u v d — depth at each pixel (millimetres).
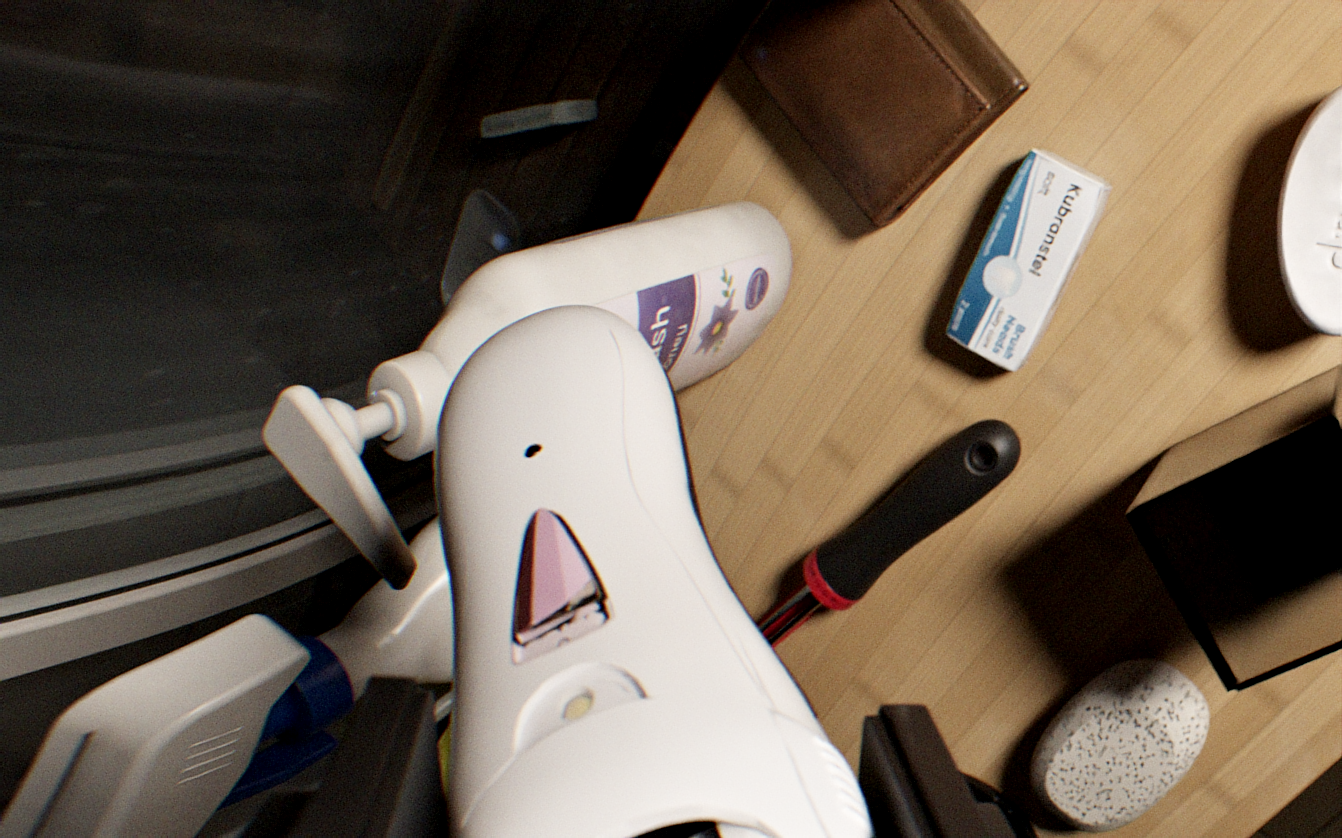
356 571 1491
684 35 694
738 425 461
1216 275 426
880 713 122
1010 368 427
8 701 876
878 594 480
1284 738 484
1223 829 501
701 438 465
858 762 509
